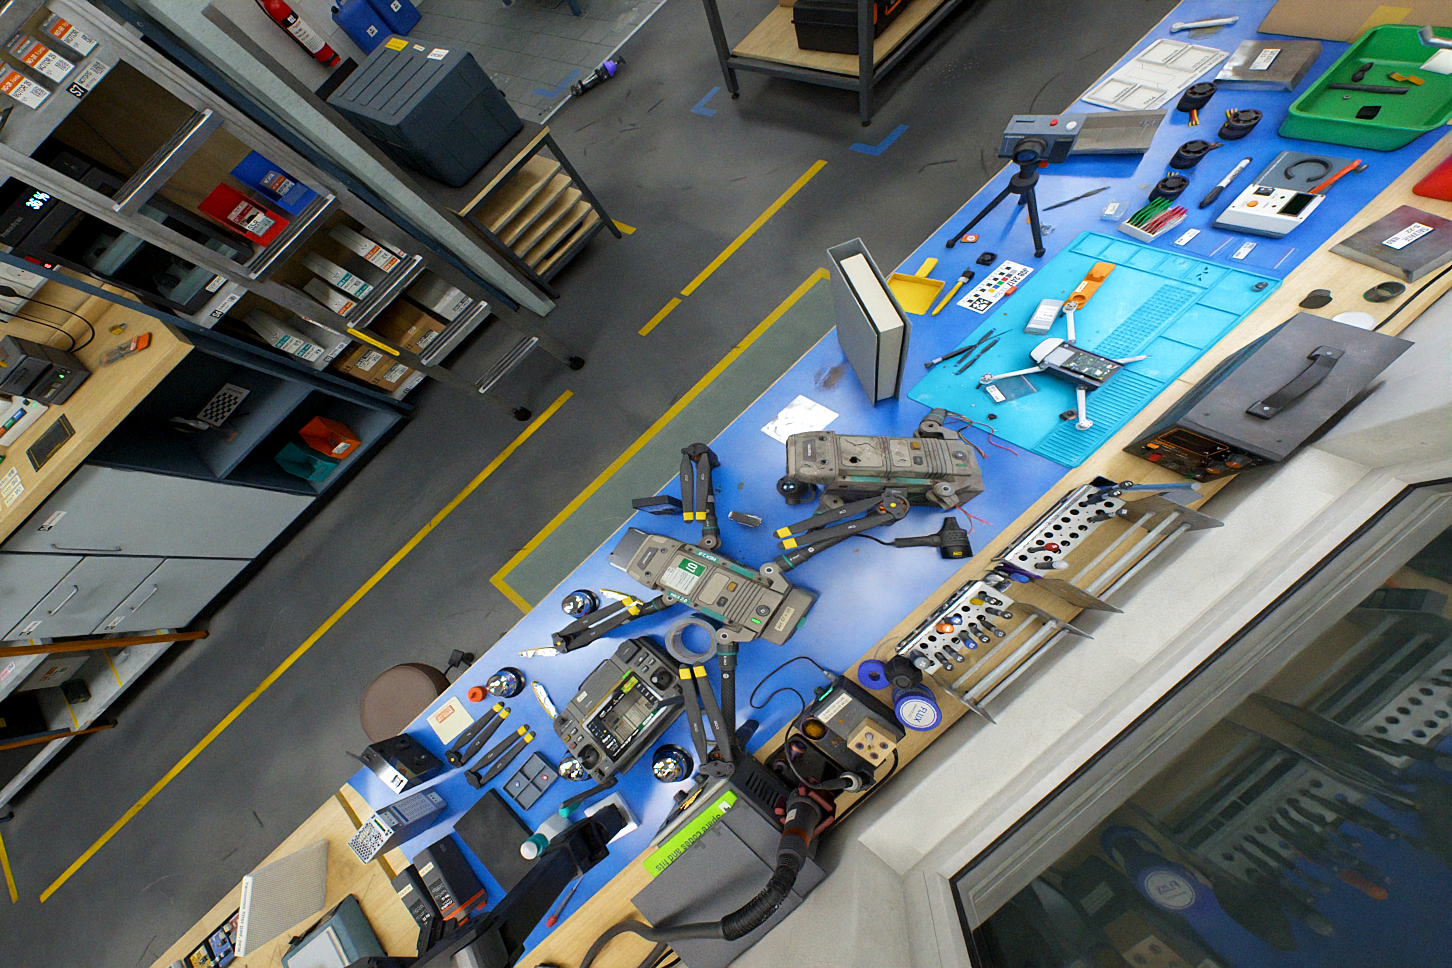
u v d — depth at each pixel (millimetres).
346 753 2005
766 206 2098
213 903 2007
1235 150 869
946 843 650
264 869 946
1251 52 886
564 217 2145
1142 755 594
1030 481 827
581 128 2603
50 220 1309
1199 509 756
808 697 842
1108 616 683
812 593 801
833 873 660
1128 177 913
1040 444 835
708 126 2326
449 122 1610
